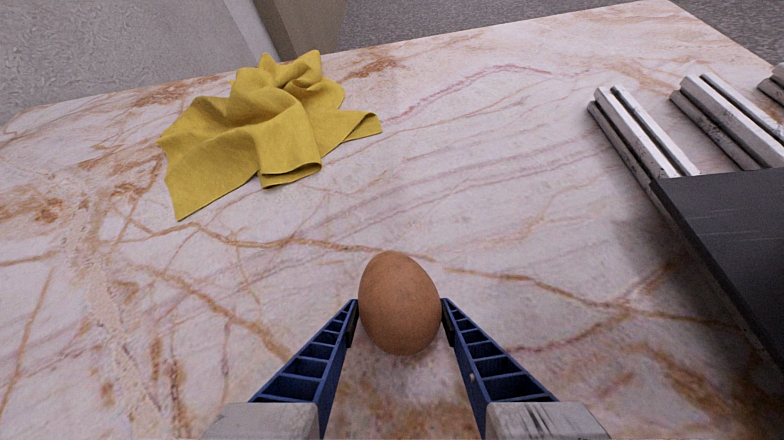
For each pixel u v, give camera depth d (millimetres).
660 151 177
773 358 107
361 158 244
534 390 84
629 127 189
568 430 64
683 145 197
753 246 127
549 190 194
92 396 162
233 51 1071
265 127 240
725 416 115
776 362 106
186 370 163
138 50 691
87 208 267
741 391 119
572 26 315
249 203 234
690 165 164
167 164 287
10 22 468
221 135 248
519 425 66
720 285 125
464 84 284
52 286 217
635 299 146
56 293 212
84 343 183
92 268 221
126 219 248
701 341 131
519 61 292
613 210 177
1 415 165
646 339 135
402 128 259
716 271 126
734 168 180
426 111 268
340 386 145
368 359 150
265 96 261
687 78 208
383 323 122
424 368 144
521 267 166
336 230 203
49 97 511
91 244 237
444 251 180
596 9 329
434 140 242
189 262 208
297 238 205
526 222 182
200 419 146
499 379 86
